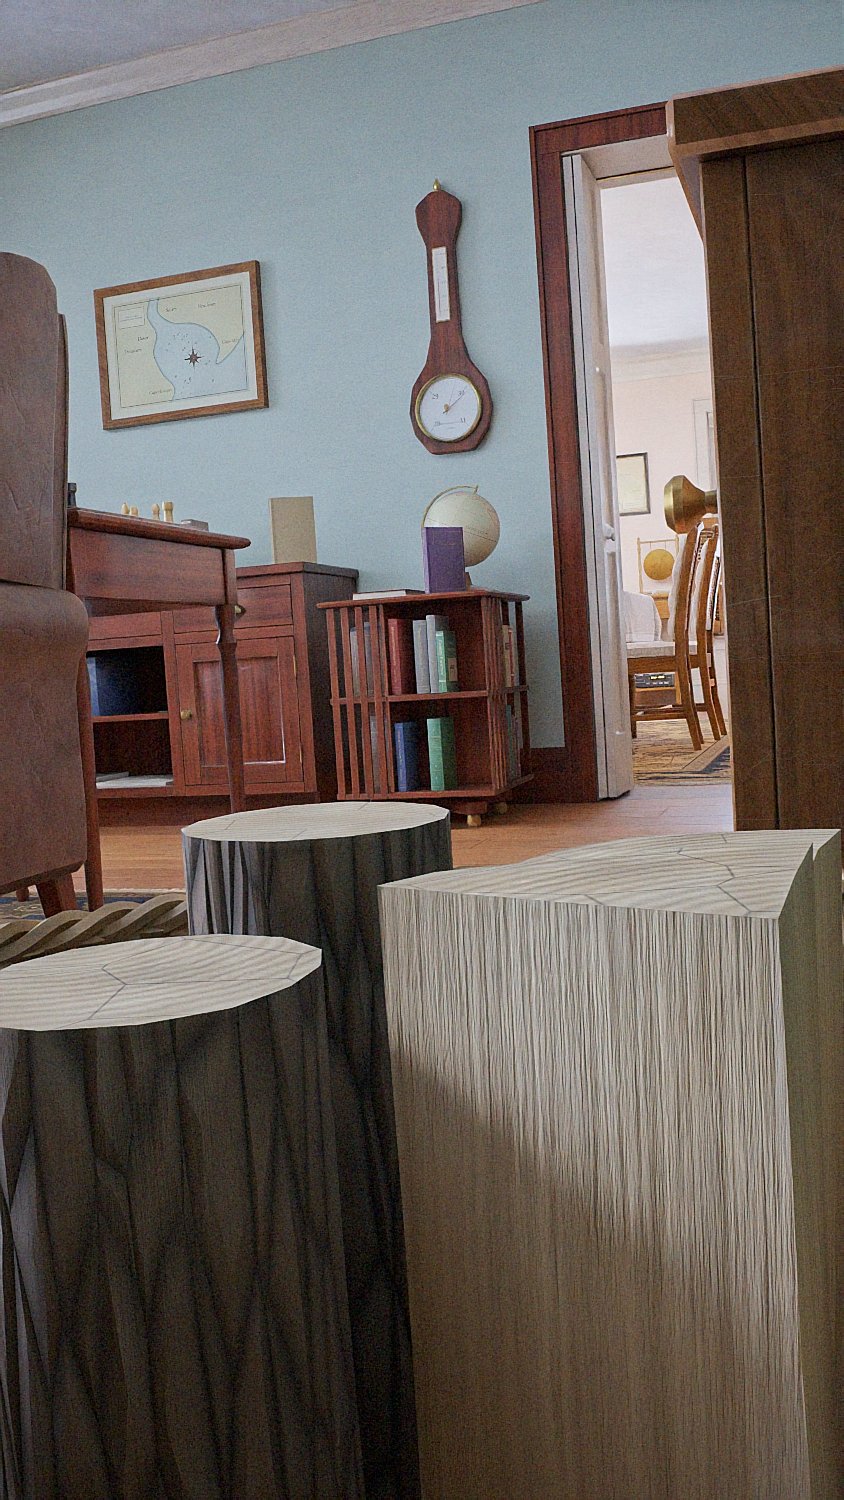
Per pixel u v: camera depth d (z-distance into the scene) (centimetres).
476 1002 25.9
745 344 55.9
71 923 52.3
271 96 409.6
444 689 346.2
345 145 403.0
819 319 54.8
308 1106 29.5
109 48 409.4
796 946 25.0
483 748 359.6
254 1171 27.8
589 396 385.2
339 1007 36.3
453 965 26.2
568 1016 24.4
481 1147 26.1
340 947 36.1
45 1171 26.6
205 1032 27.0
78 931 51.9
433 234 392.8
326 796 383.5
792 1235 21.8
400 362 403.2
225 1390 27.4
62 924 51.8
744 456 56.3
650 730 718.9
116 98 426.3
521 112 384.5
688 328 825.6
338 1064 36.4
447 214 390.9
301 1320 28.8
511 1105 25.5
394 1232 37.0
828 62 355.7
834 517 55.3
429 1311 27.5
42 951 51.2
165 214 424.9
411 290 400.1
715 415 56.6
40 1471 27.4
